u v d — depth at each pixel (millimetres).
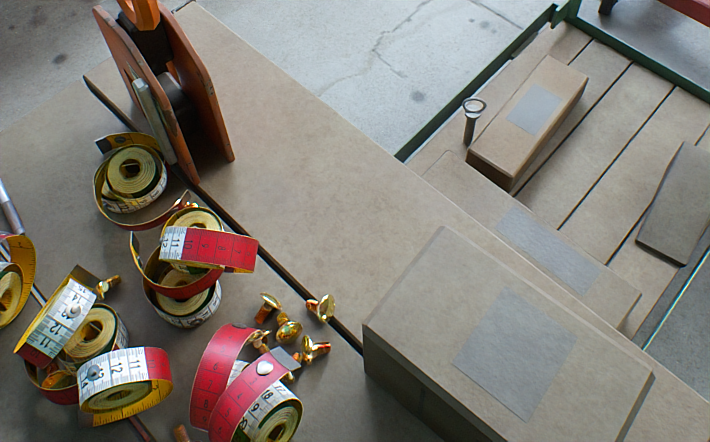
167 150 547
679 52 1769
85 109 637
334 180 584
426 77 1736
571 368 401
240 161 598
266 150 604
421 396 422
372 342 420
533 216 1209
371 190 577
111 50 573
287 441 456
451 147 1407
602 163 1377
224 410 419
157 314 517
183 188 583
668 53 1768
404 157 1416
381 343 415
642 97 1476
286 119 624
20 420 474
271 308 508
